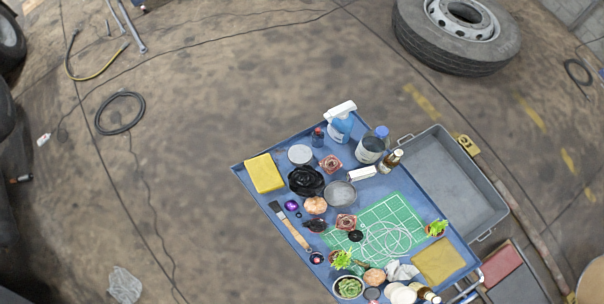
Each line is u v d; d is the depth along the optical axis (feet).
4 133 5.207
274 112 6.708
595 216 5.594
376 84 6.850
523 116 6.514
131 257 5.795
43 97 7.219
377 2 7.703
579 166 6.044
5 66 6.863
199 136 6.596
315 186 3.157
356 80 6.895
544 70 6.942
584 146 6.201
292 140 3.658
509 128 6.428
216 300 5.502
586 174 5.963
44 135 6.699
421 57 6.760
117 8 8.178
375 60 7.057
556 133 6.346
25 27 8.524
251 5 7.784
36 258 5.735
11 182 6.269
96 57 7.520
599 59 7.093
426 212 3.341
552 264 5.130
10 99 5.938
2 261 5.656
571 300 4.770
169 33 7.599
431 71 6.936
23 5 9.180
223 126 6.647
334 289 2.918
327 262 3.214
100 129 6.691
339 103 6.725
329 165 3.333
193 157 6.452
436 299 2.354
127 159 6.492
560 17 7.545
